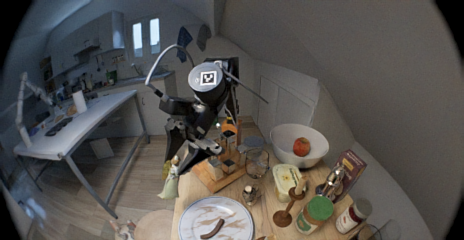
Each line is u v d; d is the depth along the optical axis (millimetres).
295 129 630
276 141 615
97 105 1136
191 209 370
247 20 741
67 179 1051
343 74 465
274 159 584
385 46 167
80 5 893
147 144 1894
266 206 397
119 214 922
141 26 1678
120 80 1950
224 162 490
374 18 136
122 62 1851
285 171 445
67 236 467
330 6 216
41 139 519
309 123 922
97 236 651
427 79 93
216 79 236
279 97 1487
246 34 1078
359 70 343
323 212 259
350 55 325
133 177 1342
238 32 1191
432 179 150
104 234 699
